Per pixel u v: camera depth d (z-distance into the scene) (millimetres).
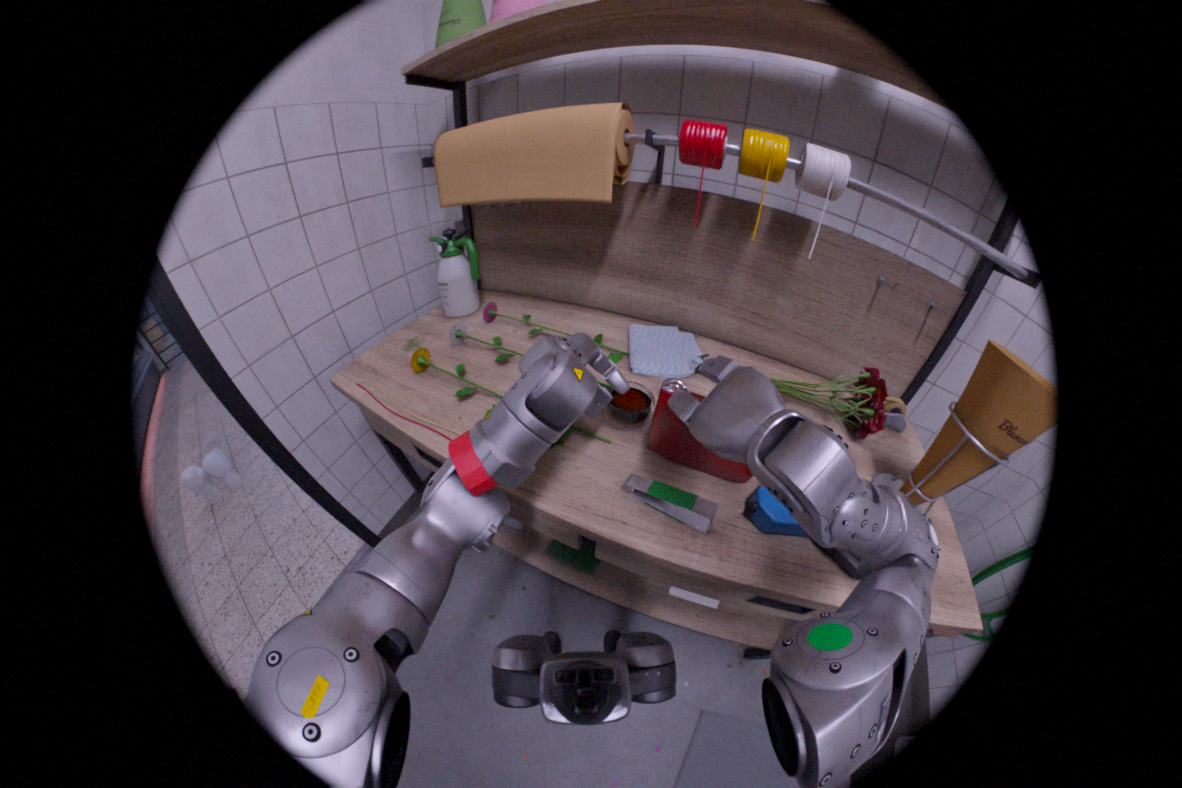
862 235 434
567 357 229
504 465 221
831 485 135
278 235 416
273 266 435
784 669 95
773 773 440
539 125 415
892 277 417
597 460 444
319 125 364
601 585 874
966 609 189
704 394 569
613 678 272
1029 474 381
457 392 518
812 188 334
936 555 133
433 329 740
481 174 520
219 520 894
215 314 333
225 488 1055
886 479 395
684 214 569
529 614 952
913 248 380
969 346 396
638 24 270
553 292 856
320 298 596
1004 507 478
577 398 231
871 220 403
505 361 627
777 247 522
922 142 243
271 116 254
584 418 508
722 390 251
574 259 759
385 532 1058
